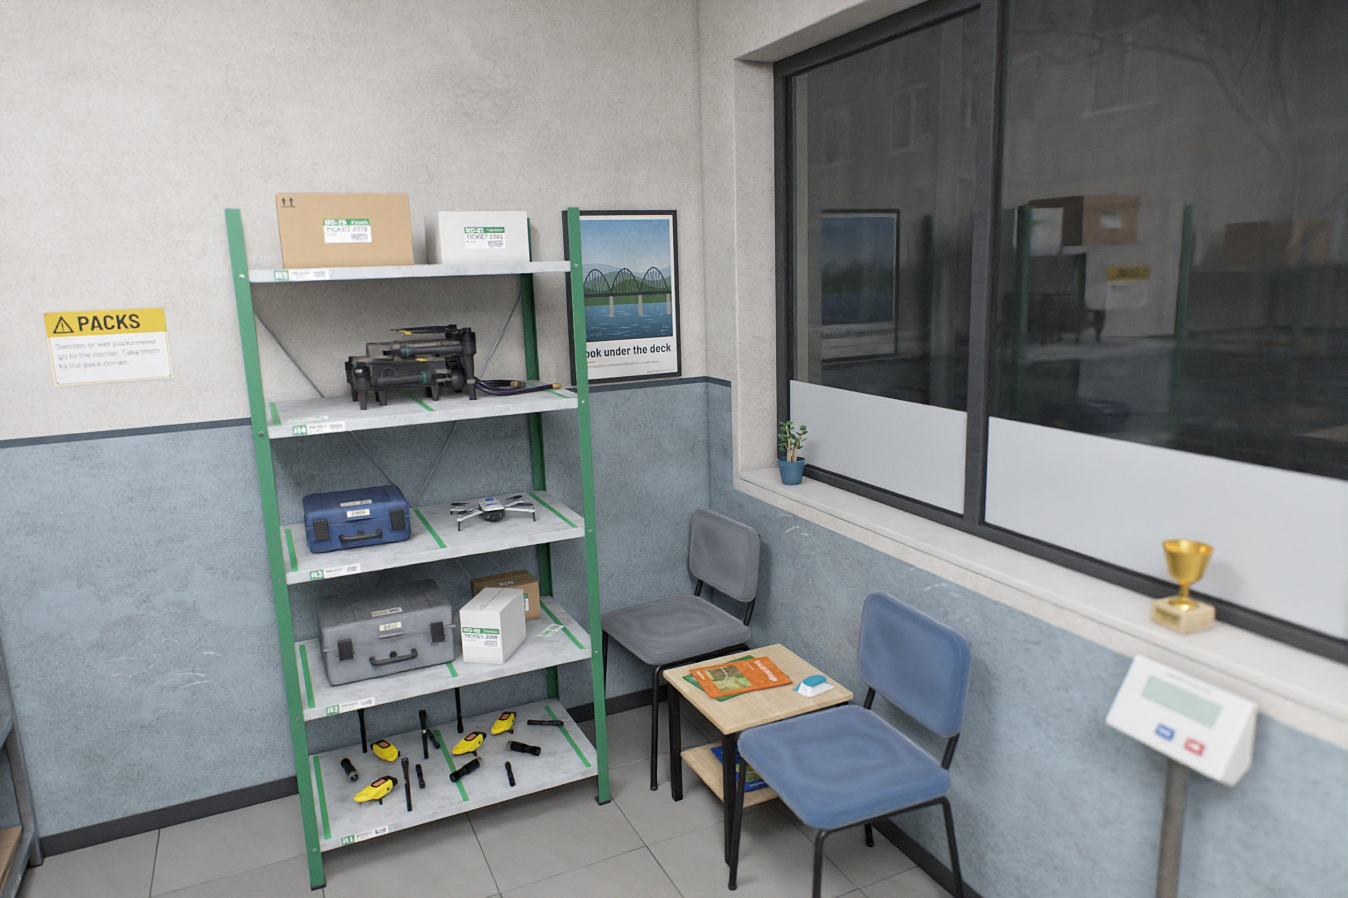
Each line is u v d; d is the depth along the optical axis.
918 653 2.301
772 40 2.805
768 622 3.255
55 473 2.621
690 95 3.257
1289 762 1.595
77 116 2.500
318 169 2.780
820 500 2.886
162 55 2.560
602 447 3.343
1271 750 1.622
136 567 2.752
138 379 2.667
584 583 3.405
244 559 2.879
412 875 2.640
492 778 2.877
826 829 2.081
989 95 2.248
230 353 2.762
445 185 2.948
